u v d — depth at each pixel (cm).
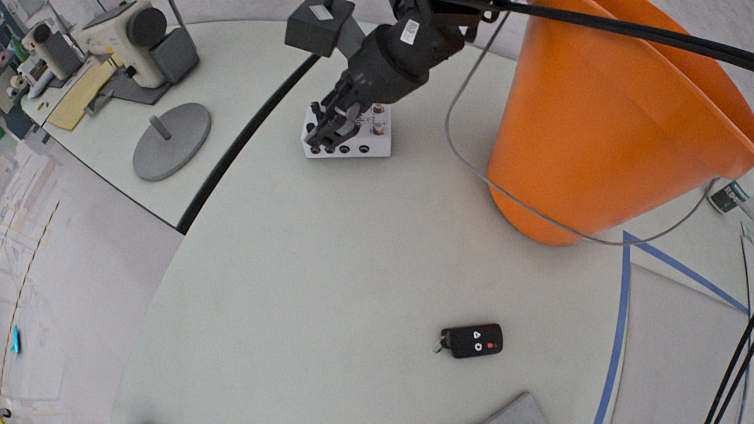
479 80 45.6
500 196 32.5
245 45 56.2
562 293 30.1
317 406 25.8
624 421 22.1
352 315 29.9
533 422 23.0
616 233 33.2
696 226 33.3
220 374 26.8
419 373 27.3
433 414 25.4
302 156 38.5
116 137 46.1
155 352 27.2
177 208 37.9
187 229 39.0
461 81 45.3
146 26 35.5
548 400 25.0
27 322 92.3
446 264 32.1
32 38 39.4
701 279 29.0
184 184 39.6
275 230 34.0
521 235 33.4
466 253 32.6
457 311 29.9
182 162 40.5
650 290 29.2
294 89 44.7
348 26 21.4
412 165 37.6
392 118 41.2
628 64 9.4
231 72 51.5
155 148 41.9
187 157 40.8
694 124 8.0
